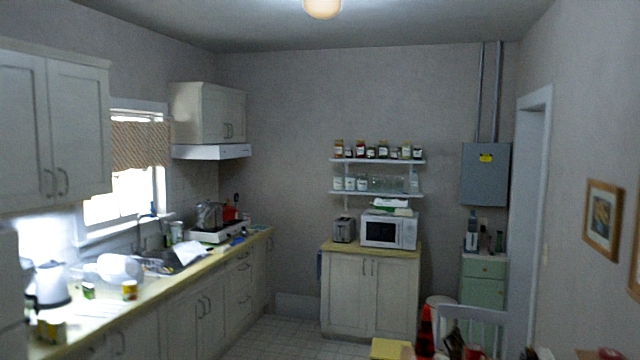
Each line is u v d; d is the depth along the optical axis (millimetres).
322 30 3128
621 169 1417
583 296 1711
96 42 2696
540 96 2523
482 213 3621
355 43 3564
